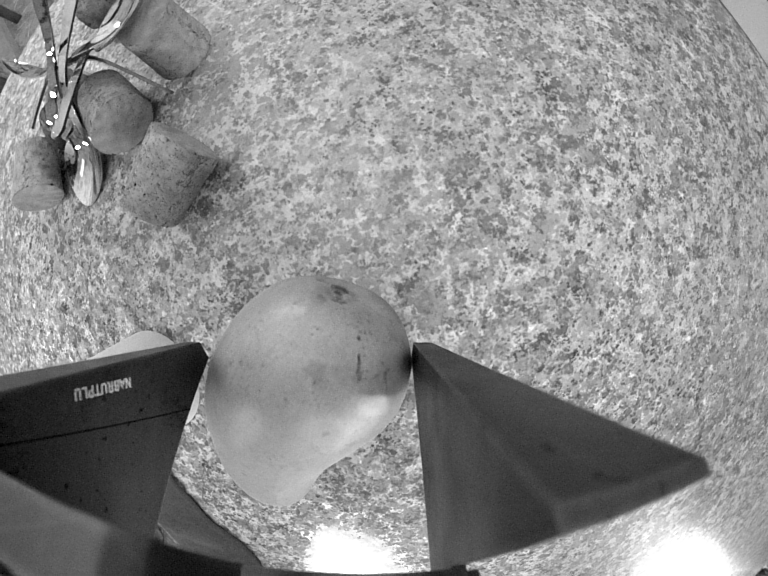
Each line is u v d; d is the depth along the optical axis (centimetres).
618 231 13.6
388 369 9.9
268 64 13.4
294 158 14.1
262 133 14.0
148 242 15.1
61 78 9.5
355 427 9.9
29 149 11.8
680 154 12.6
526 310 14.5
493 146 13.5
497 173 13.7
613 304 14.2
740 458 15.1
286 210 14.5
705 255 13.4
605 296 14.2
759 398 14.3
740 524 16.3
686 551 16.8
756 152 11.8
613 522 16.3
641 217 13.4
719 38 10.7
